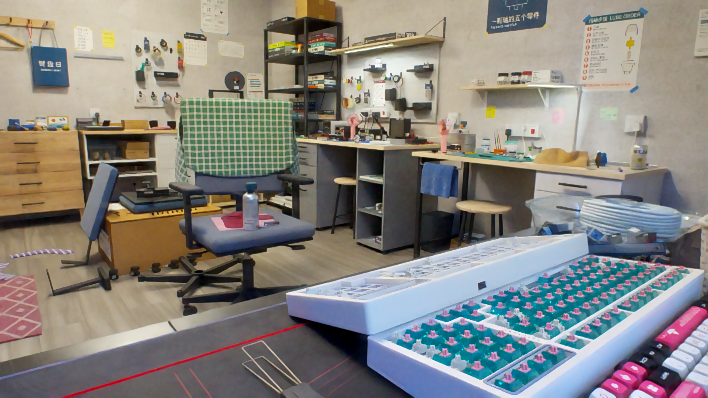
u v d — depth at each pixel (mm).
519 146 2819
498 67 2872
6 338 1834
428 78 3320
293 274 2705
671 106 2139
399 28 3523
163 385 335
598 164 2052
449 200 3320
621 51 2286
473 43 2999
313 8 3893
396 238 3181
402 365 331
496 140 2946
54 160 3644
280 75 5057
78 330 1939
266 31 4417
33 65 3732
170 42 4427
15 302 2189
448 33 3153
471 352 321
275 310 480
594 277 486
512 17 2751
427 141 3426
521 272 493
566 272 528
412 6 3389
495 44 2869
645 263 535
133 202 2758
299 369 362
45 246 3143
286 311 479
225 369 359
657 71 2169
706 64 2007
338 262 2944
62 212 4097
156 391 327
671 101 2137
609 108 2367
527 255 502
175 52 4474
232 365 365
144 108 4403
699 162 2074
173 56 4468
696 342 356
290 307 463
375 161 3321
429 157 2681
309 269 2799
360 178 3226
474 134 2811
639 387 295
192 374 351
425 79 3344
